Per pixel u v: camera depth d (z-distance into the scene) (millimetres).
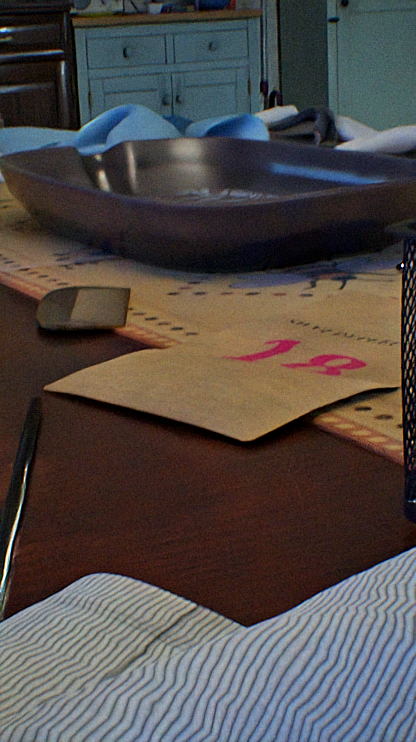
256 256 863
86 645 366
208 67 5056
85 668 356
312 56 5361
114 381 626
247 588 427
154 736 277
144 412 607
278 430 575
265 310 780
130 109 1479
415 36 5434
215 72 5073
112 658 361
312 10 5309
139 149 1172
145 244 888
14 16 4530
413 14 5408
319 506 490
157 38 4939
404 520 474
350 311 755
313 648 299
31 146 1507
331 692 296
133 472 533
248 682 290
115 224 902
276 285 842
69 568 447
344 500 495
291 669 295
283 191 1104
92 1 4989
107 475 531
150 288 849
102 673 355
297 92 5499
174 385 606
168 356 653
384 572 336
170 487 515
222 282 857
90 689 287
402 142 1422
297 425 580
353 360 664
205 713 283
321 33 5279
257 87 5166
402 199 881
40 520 489
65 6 4596
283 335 701
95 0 4994
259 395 585
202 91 5073
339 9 5242
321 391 593
